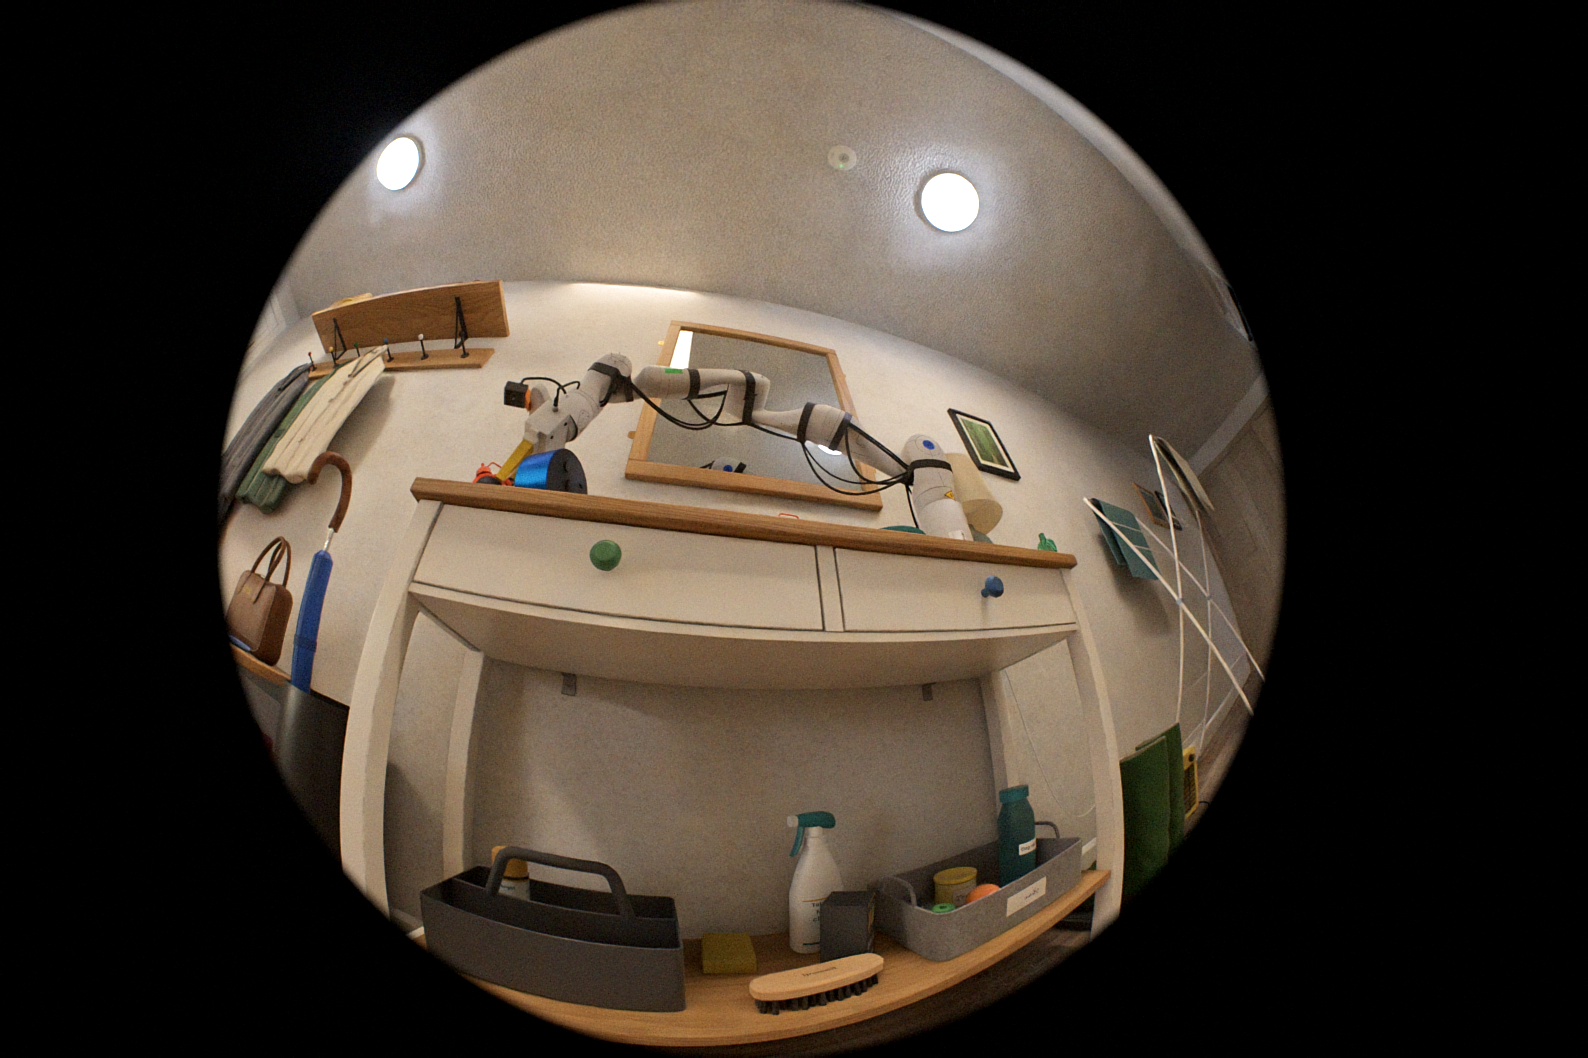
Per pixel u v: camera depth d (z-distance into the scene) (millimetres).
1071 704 748
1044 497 1244
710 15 465
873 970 212
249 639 238
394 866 271
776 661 469
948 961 211
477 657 509
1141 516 1529
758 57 646
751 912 415
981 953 203
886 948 287
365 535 595
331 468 643
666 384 730
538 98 659
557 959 176
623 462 877
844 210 1205
